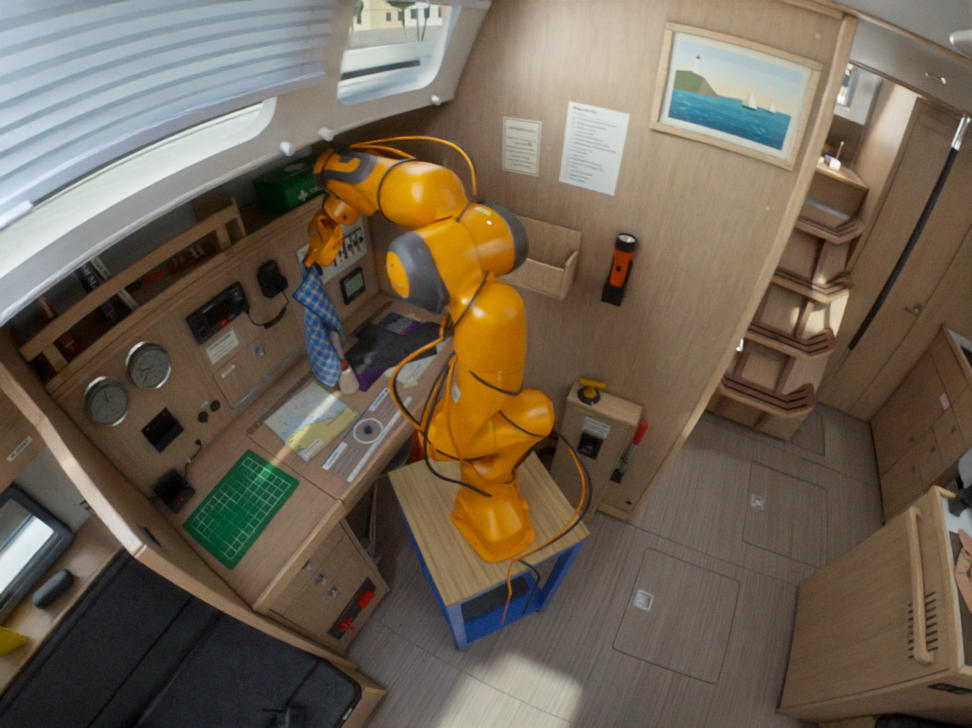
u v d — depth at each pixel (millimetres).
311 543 902
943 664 529
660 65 719
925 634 623
